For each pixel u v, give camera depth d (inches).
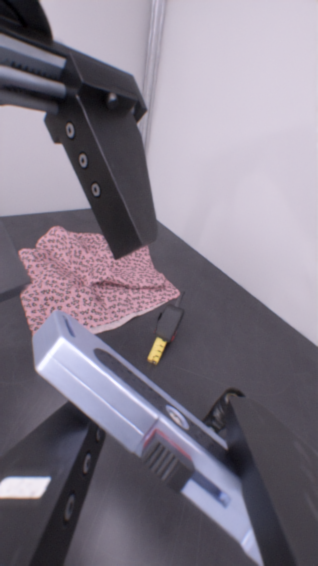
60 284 18.34
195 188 26.33
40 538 2.11
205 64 21.21
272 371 17.00
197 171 25.42
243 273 24.08
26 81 3.43
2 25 3.10
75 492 2.92
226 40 19.10
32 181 26.68
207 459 3.40
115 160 4.00
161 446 3.13
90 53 22.67
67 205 30.90
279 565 2.23
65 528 2.64
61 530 2.53
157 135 29.15
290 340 19.79
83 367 3.53
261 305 22.80
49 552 2.27
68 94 3.86
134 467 11.23
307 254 18.47
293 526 2.20
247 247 22.83
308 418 14.71
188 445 3.42
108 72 4.05
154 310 19.67
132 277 21.49
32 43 3.41
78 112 3.85
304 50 15.21
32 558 1.98
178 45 23.03
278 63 16.58
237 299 22.86
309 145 16.40
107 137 4.00
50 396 13.02
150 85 26.61
